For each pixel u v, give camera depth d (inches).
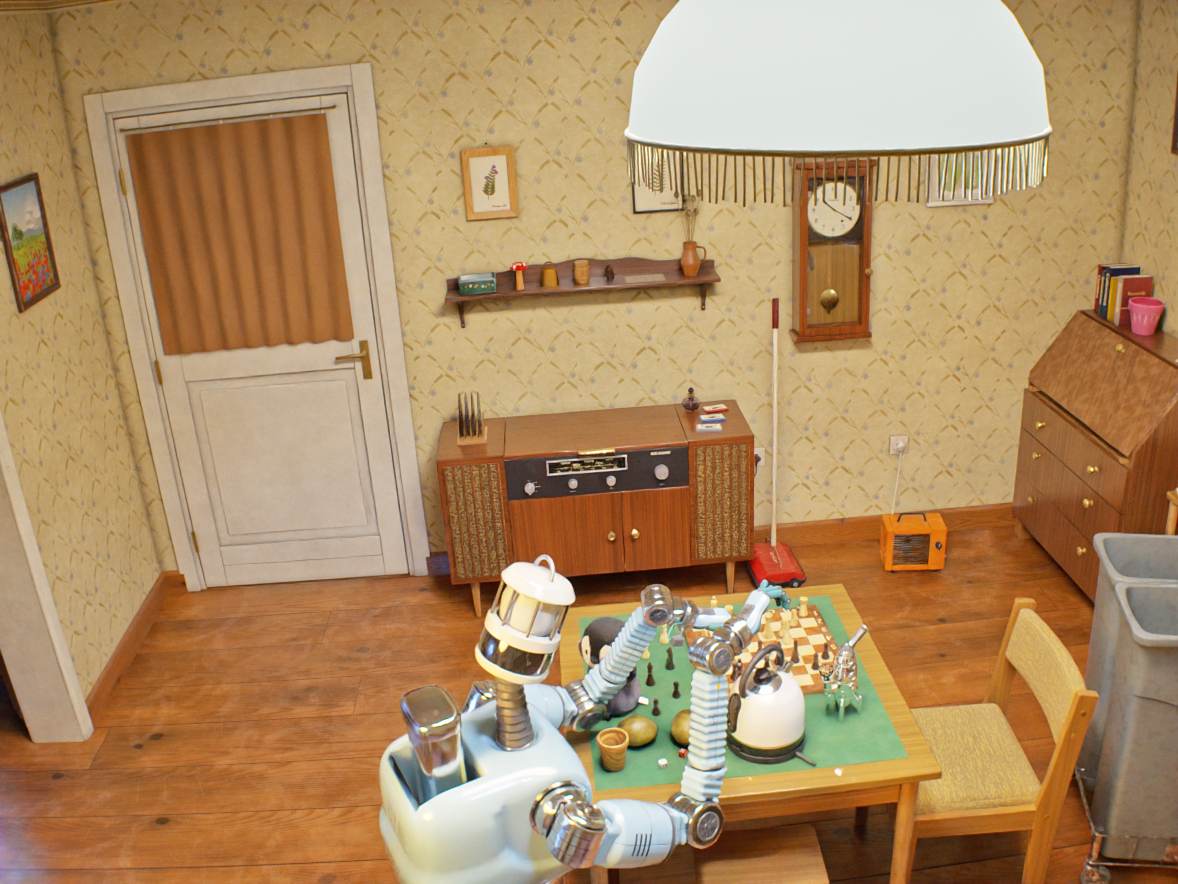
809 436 181.73
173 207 159.67
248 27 151.17
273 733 146.31
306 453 177.34
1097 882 108.75
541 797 74.04
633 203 164.49
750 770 91.33
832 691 95.73
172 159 156.33
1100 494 152.60
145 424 172.93
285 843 125.56
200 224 161.02
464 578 167.91
